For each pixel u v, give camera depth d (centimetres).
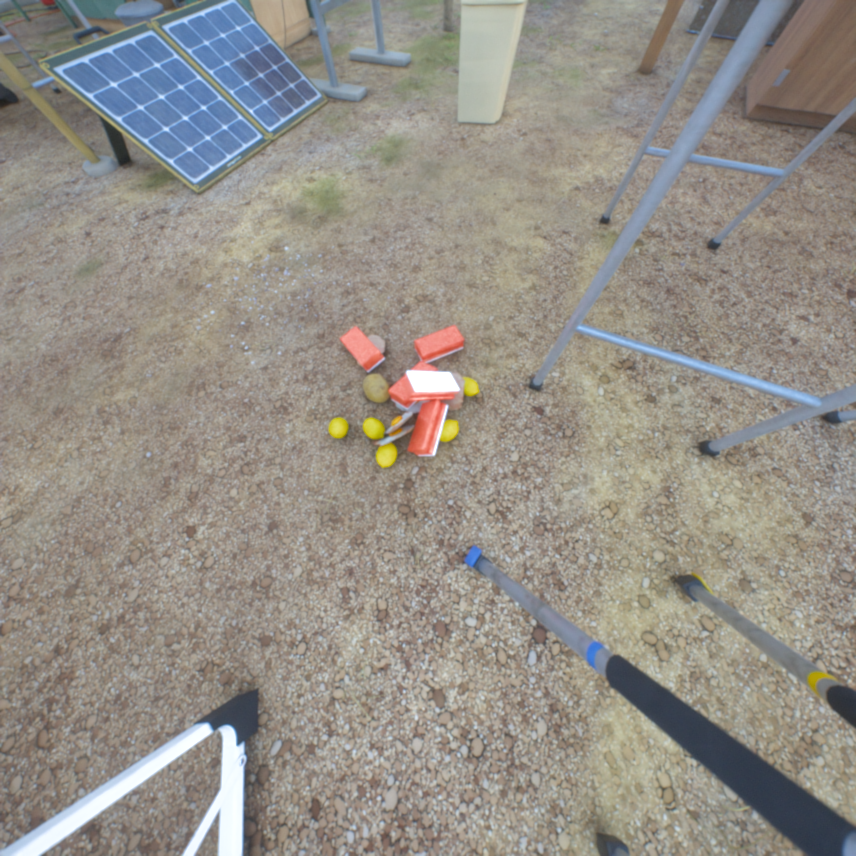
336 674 55.9
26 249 119.3
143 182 139.7
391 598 61.1
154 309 101.4
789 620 57.2
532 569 62.6
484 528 66.5
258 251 113.5
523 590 44.4
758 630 38.4
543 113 157.3
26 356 93.9
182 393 85.6
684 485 69.2
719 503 67.1
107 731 53.4
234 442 78.1
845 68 122.3
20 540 68.8
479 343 90.0
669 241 107.8
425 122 157.4
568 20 225.7
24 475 76.0
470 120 154.5
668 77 172.4
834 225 108.6
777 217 111.8
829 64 123.1
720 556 62.4
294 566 64.4
